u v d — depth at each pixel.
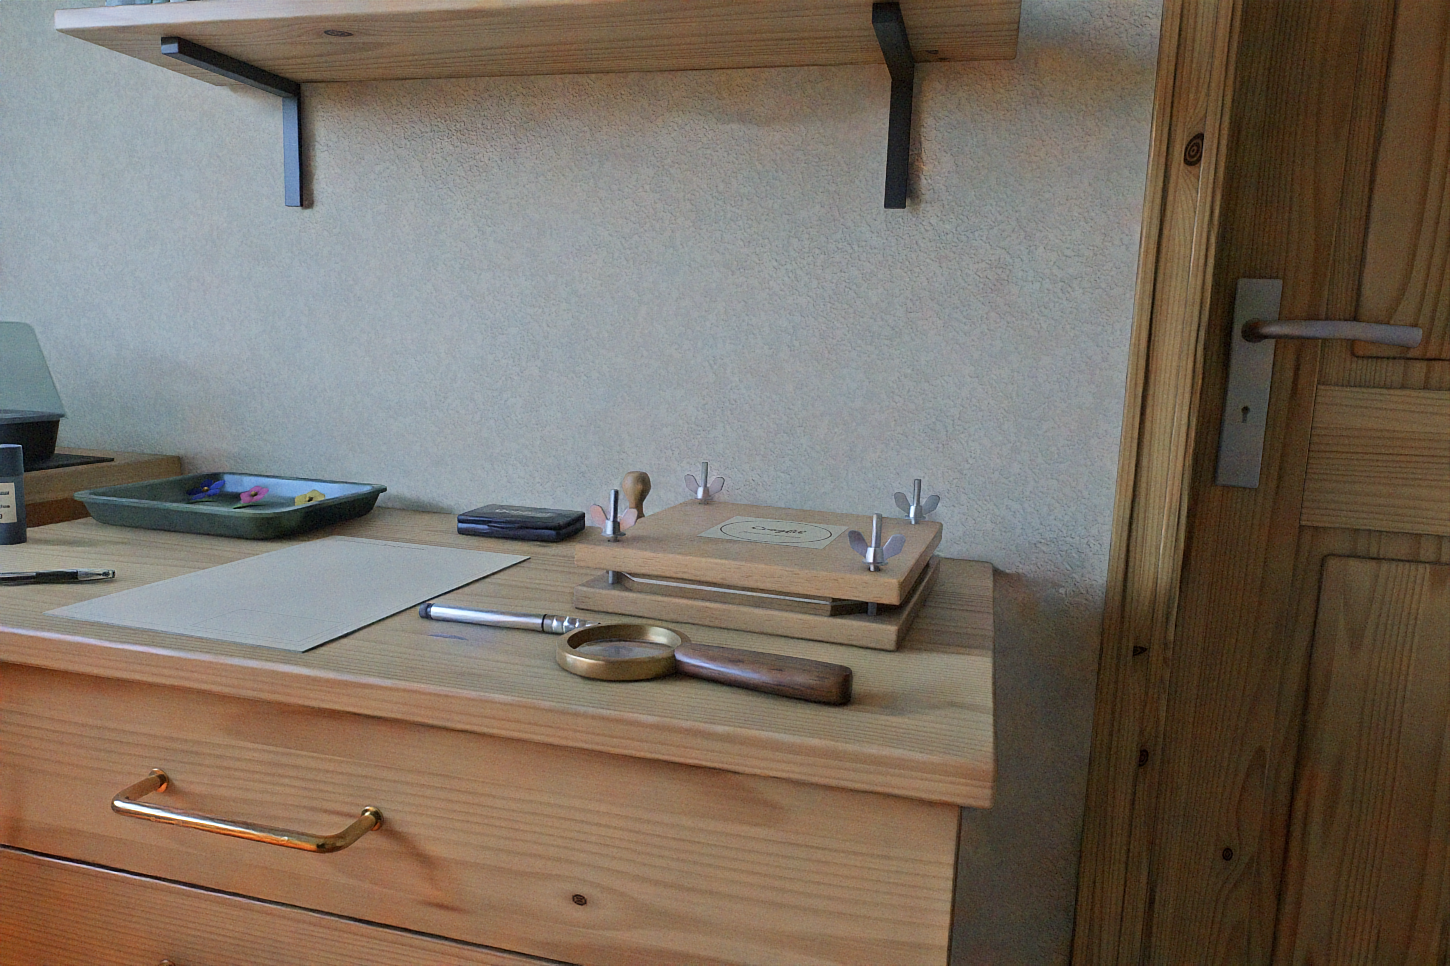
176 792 0.644
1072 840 0.974
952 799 0.491
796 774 0.510
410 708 0.566
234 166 1.115
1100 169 0.887
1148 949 1.078
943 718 0.541
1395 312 0.940
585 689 0.565
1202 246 0.859
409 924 0.611
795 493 0.999
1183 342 0.873
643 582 0.713
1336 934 1.029
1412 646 0.975
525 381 1.059
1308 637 1.005
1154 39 0.862
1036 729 0.968
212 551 0.869
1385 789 0.998
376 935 0.618
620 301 1.019
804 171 0.954
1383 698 0.988
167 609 0.684
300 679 0.583
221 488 1.119
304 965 0.636
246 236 1.124
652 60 0.931
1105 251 0.895
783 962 0.548
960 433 0.949
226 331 1.148
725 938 0.556
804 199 0.957
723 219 0.980
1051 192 0.900
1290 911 1.038
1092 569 0.935
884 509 0.978
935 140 0.919
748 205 0.972
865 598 0.655
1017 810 0.984
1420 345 0.939
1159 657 0.914
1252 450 0.979
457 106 1.037
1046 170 0.898
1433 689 0.975
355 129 1.071
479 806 0.586
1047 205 0.902
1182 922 1.065
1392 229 0.932
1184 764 1.043
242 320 1.140
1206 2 0.836
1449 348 0.933
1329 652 0.995
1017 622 0.959
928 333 0.944
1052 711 0.962
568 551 0.923
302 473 1.147
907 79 0.908
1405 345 0.889
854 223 0.948
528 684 0.569
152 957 0.669
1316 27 0.923
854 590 0.657
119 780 0.656
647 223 1.001
